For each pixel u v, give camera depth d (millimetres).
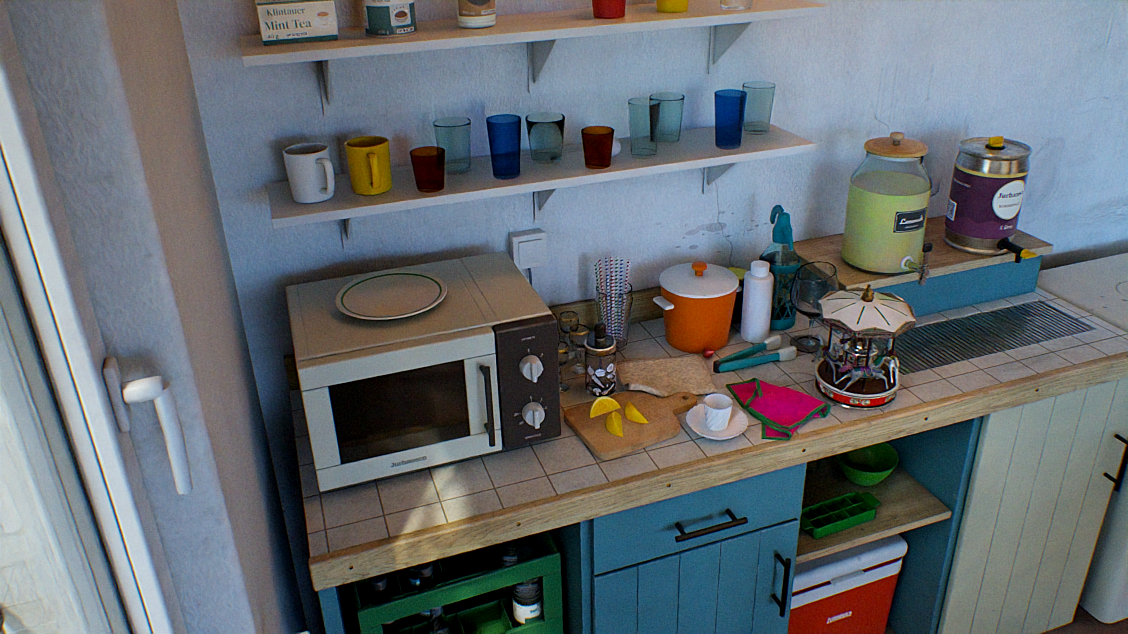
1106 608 2323
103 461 806
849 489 2073
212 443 968
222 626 1045
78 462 798
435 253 1900
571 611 1789
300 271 1814
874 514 1968
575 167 1753
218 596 1026
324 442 1514
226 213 1716
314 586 1429
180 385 907
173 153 1084
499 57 1776
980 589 2111
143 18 1019
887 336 1682
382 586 1763
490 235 1928
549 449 1676
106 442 800
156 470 936
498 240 1939
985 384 1842
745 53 1962
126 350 874
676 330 1977
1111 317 2177
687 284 1942
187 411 921
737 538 1744
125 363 879
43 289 730
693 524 1685
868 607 2168
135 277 849
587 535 1630
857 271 2044
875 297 1764
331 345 1510
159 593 882
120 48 805
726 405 1713
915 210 1947
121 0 865
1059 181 2456
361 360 1475
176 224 990
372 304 1628
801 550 1893
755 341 2021
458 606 1918
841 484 2090
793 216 2189
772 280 1969
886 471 2025
